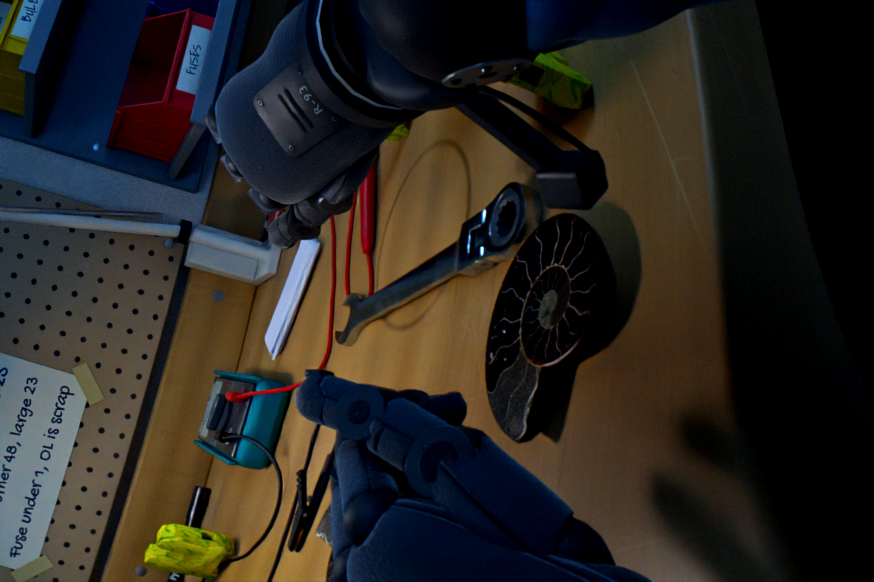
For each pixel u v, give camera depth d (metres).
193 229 0.873
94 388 0.864
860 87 0.542
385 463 0.207
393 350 0.481
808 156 0.646
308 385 0.230
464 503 0.165
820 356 0.198
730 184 0.220
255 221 0.951
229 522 0.682
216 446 0.702
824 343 0.199
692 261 0.220
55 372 0.867
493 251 0.367
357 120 0.276
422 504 0.176
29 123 0.939
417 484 0.182
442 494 0.173
